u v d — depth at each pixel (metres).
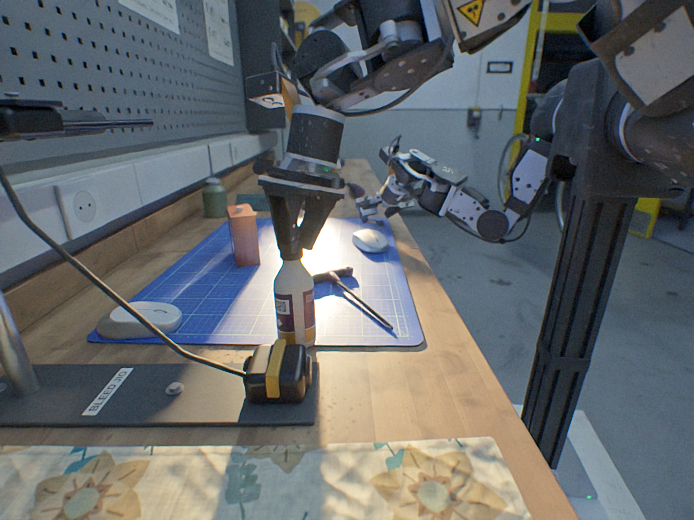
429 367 0.412
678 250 3.281
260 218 1.014
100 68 0.659
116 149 0.734
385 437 0.322
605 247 0.499
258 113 1.737
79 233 0.542
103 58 0.667
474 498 0.267
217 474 0.286
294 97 0.384
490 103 4.011
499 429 0.328
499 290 2.552
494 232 0.655
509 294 2.494
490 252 3.265
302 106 0.352
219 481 0.281
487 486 0.276
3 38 0.460
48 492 0.270
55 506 0.260
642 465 1.248
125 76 0.739
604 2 0.275
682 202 4.037
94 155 0.667
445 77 3.906
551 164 0.540
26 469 0.287
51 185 0.499
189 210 1.044
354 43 3.769
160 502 0.264
